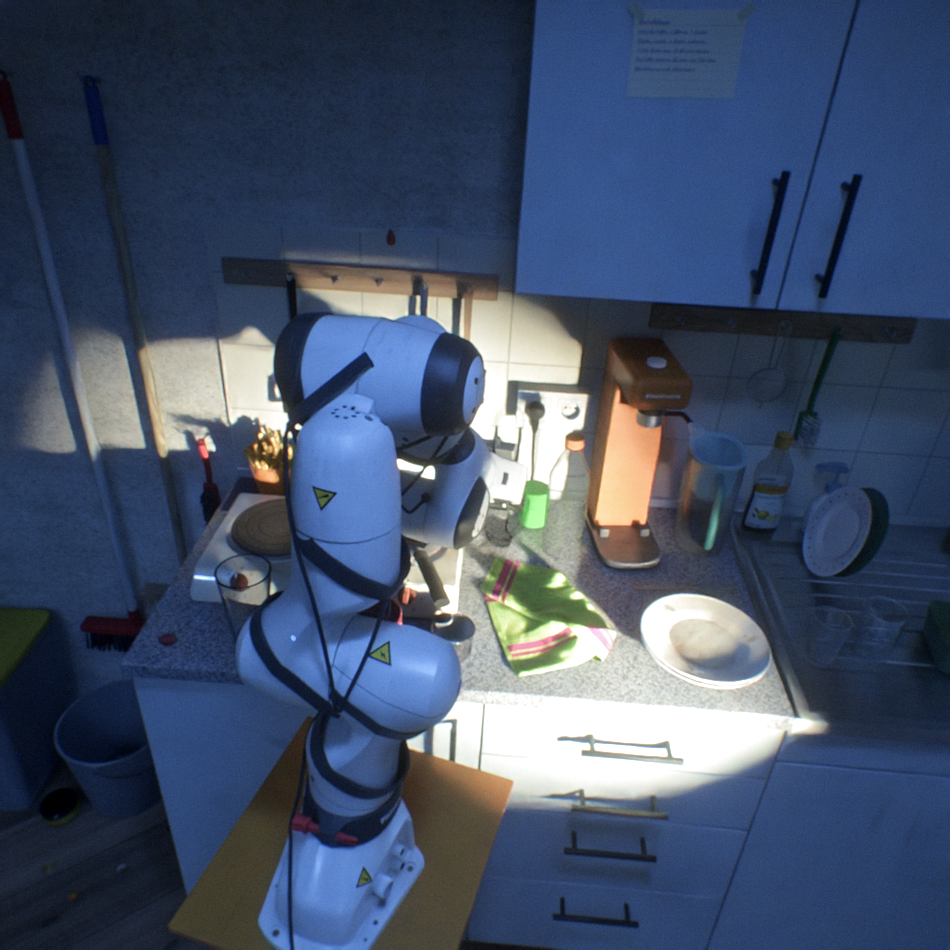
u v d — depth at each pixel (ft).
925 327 4.902
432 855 3.376
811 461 5.445
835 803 4.469
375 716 2.665
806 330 4.906
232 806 4.853
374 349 2.429
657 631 4.439
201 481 5.896
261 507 5.042
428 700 2.622
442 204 4.720
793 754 4.284
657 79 3.368
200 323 5.227
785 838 4.662
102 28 4.355
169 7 4.279
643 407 4.467
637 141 3.504
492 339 5.126
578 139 3.515
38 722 6.528
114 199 4.710
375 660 2.649
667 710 4.072
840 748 4.234
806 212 3.616
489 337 5.120
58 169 4.766
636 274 3.814
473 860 3.365
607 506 5.252
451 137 4.522
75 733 6.542
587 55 3.343
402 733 2.721
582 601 4.717
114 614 6.671
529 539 5.278
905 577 5.167
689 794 4.516
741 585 4.958
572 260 3.798
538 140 3.528
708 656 4.323
